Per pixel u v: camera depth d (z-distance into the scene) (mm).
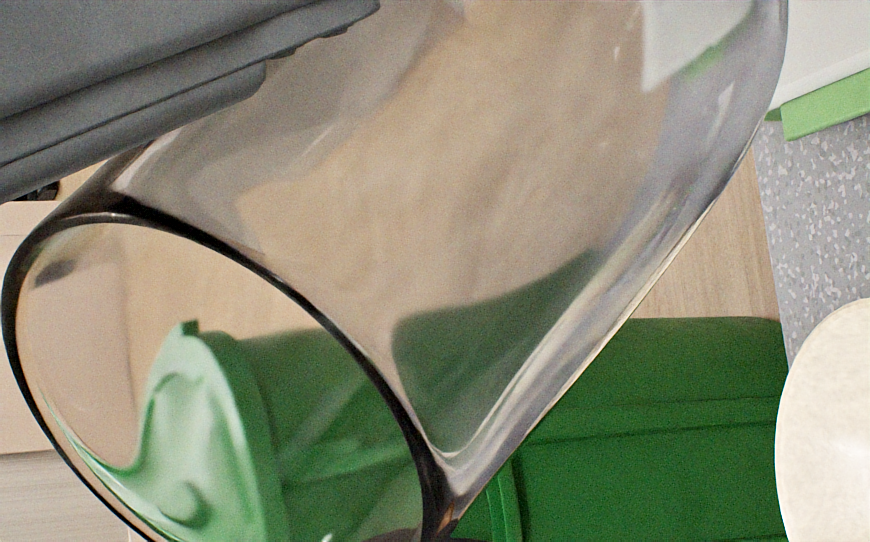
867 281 768
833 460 718
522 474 1937
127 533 5755
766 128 838
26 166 117
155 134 129
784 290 828
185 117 132
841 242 785
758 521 2057
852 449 717
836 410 713
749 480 2066
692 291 2578
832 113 679
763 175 842
